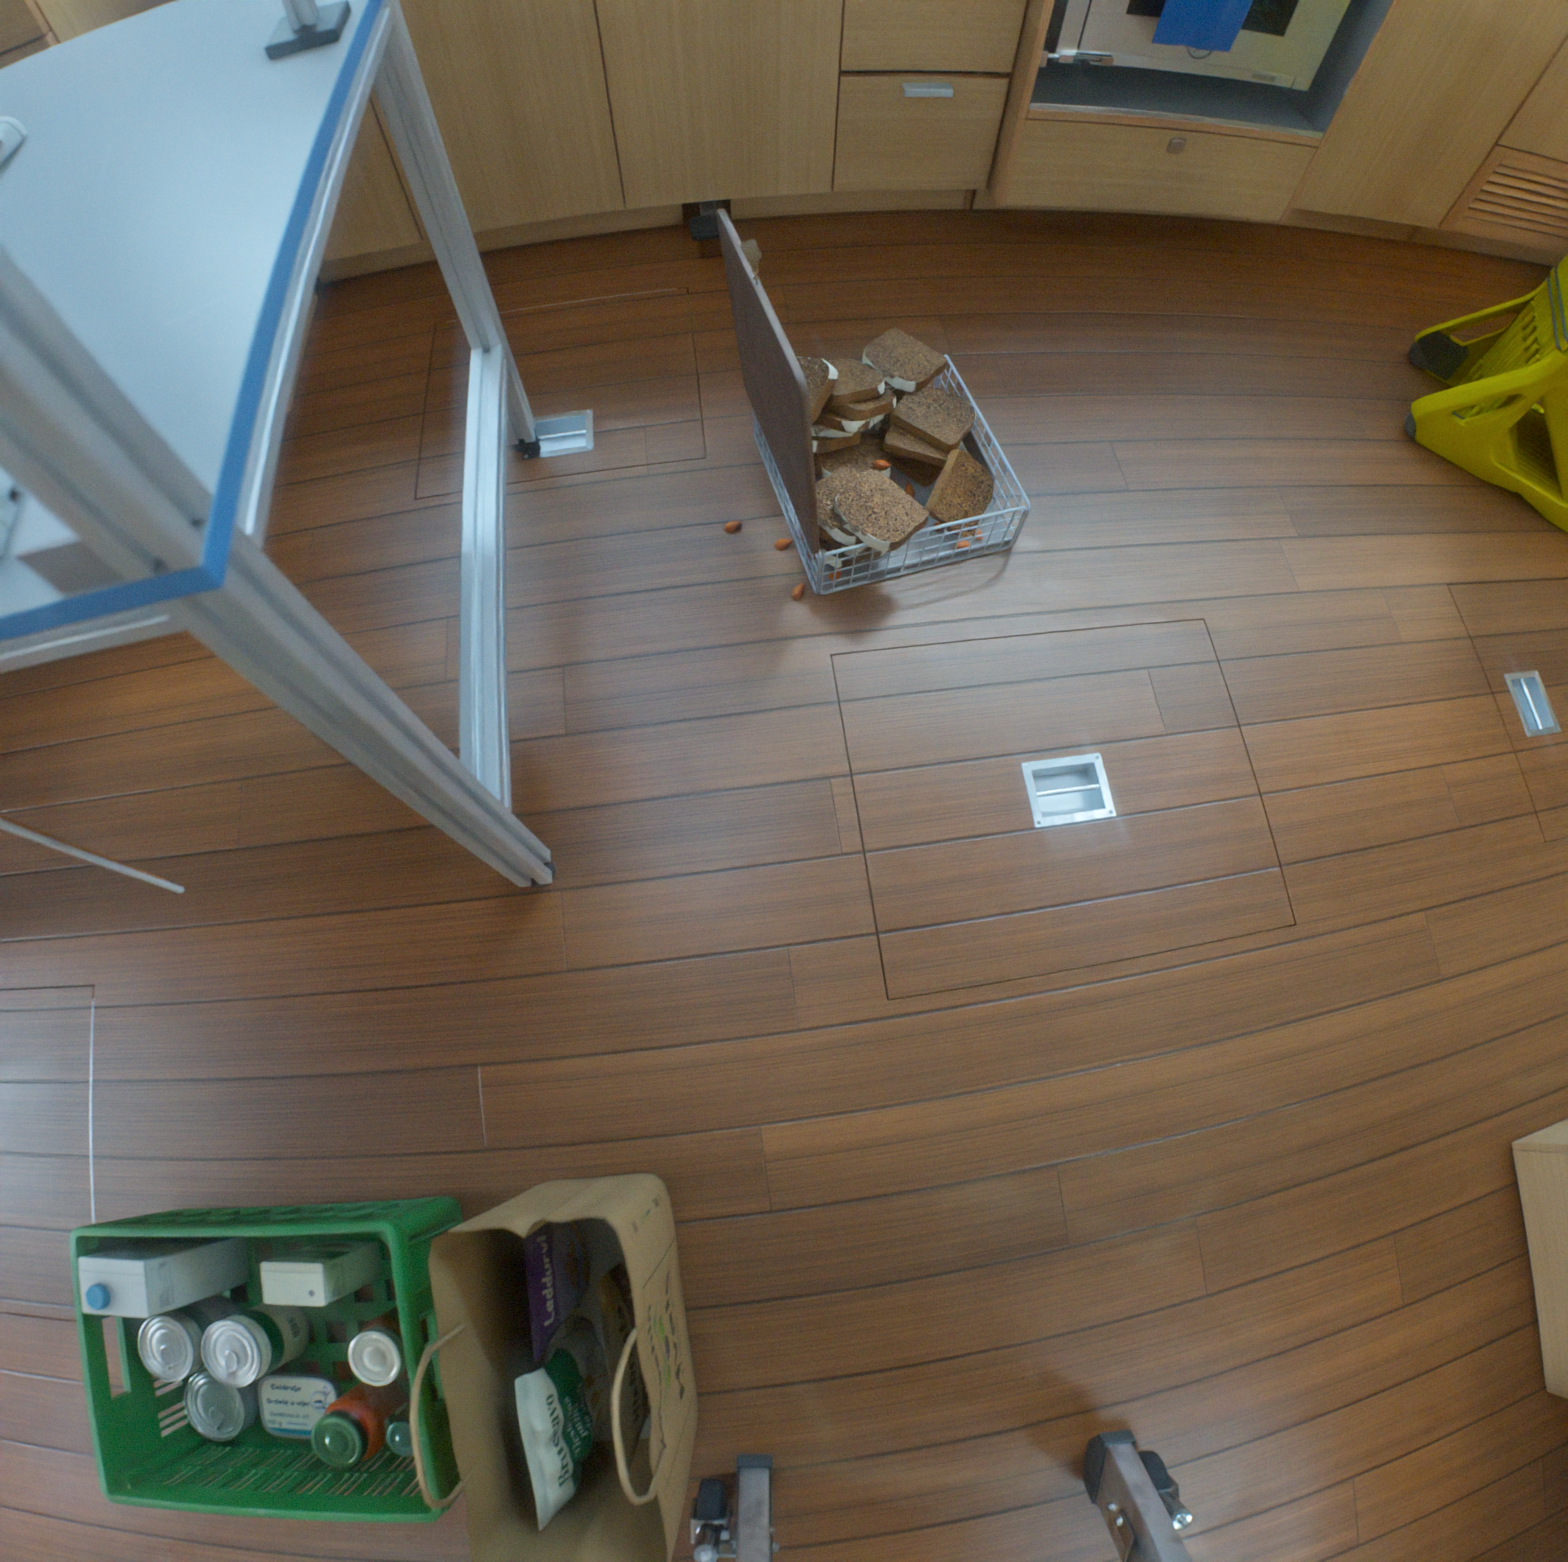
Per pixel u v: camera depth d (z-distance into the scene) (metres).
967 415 1.135
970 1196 0.892
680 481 1.210
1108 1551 0.742
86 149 0.458
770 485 1.208
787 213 1.427
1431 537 1.216
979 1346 0.833
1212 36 1.011
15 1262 0.811
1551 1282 0.787
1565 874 1.020
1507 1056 0.933
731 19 1.016
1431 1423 0.773
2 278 0.199
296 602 0.433
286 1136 0.894
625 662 1.109
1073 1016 0.961
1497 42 0.994
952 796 1.052
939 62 1.110
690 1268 0.862
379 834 1.025
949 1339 0.836
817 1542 0.753
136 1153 0.874
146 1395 0.691
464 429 1.246
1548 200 1.308
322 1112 0.906
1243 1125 0.914
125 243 0.409
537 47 1.010
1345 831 1.041
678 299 1.346
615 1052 0.943
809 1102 0.927
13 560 0.327
